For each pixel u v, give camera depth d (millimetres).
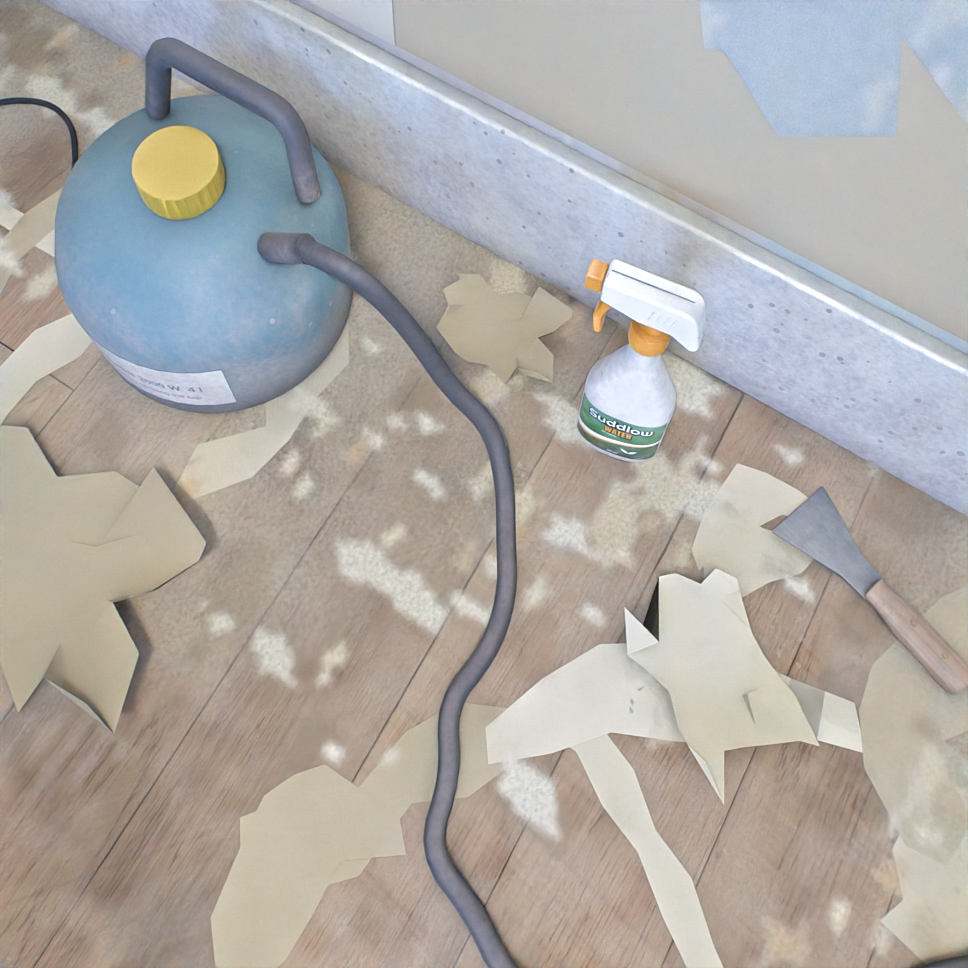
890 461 861
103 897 733
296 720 785
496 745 780
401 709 790
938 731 791
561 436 885
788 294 764
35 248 951
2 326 917
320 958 720
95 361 906
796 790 773
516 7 711
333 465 871
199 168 766
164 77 807
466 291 926
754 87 650
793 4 587
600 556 842
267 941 723
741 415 898
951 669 793
